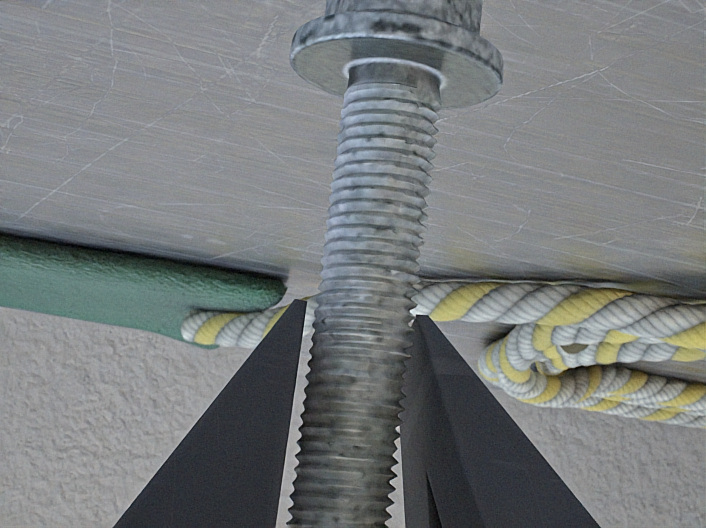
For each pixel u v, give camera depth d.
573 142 0.205
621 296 0.321
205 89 0.202
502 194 0.246
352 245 0.138
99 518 0.883
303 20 0.166
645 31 0.155
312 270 0.364
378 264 0.137
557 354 0.395
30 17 0.179
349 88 0.143
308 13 0.163
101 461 0.888
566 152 0.211
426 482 0.136
